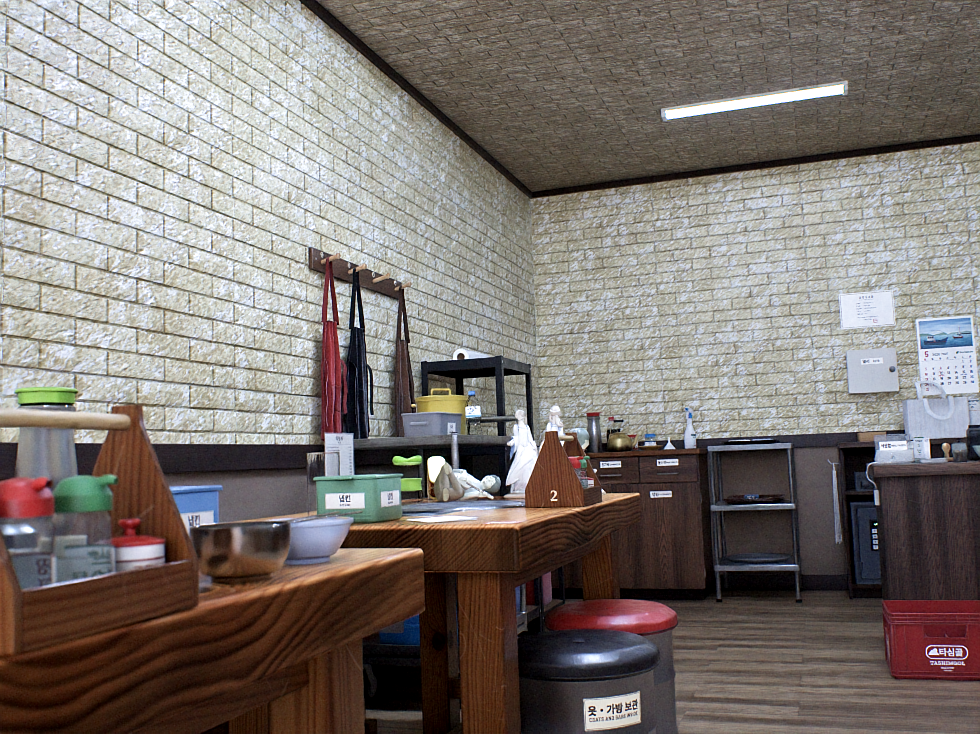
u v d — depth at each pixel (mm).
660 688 2274
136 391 2499
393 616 1155
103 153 2427
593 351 6041
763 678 3420
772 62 4278
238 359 2946
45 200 2237
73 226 2310
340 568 1048
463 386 4831
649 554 5346
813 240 5647
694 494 5290
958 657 3260
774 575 5562
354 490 1836
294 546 1086
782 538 5575
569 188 6154
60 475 1329
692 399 5813
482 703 1723
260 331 3079
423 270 4425
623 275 6014
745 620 4603
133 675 717
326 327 3409
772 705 3053
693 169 5873
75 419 755
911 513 3654
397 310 4117
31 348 2159
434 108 4644
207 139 2865
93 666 678
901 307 5463
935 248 5419
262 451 3002
